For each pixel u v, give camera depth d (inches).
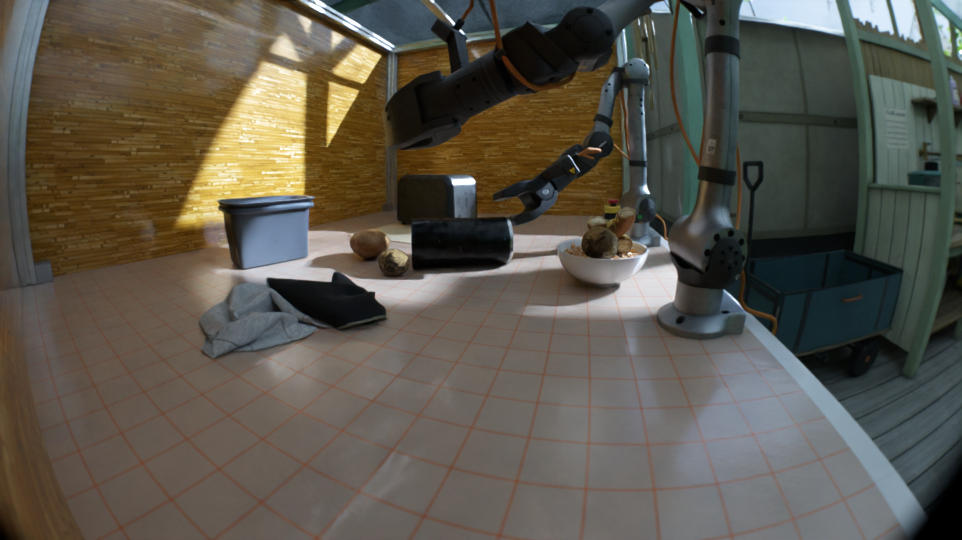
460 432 8.29
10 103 8.37
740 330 11.26
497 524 4.86
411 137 17.91
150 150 22.51
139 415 5.85
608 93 30.90
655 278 20.75
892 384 15.70
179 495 3.80
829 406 4.80
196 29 25.94
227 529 3.47
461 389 10.59
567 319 16.04
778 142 53.73
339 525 4.54
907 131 29.31
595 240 19.14
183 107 25.71
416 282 22.63
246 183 33.71
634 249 21.85
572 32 13.40
